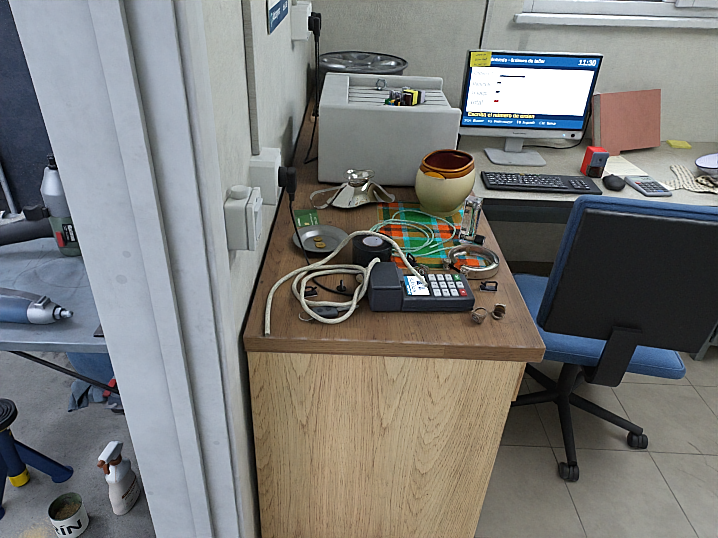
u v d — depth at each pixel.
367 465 1.034
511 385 0.917
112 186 0.599
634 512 1.645
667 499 1.690
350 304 0.916
